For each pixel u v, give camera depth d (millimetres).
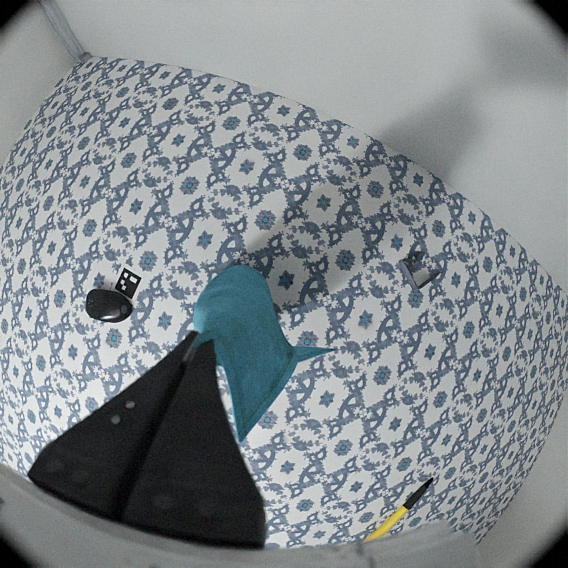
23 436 426
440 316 525
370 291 518
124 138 510
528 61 173
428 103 378
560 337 556
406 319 519
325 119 544
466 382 519
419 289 526
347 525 471
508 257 554
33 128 494
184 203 507
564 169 281
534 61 165
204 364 97
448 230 543
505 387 526
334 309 510
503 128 319
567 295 567
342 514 474
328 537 465
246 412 144
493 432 514
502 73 227
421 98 376
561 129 223
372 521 476
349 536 468
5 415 424
